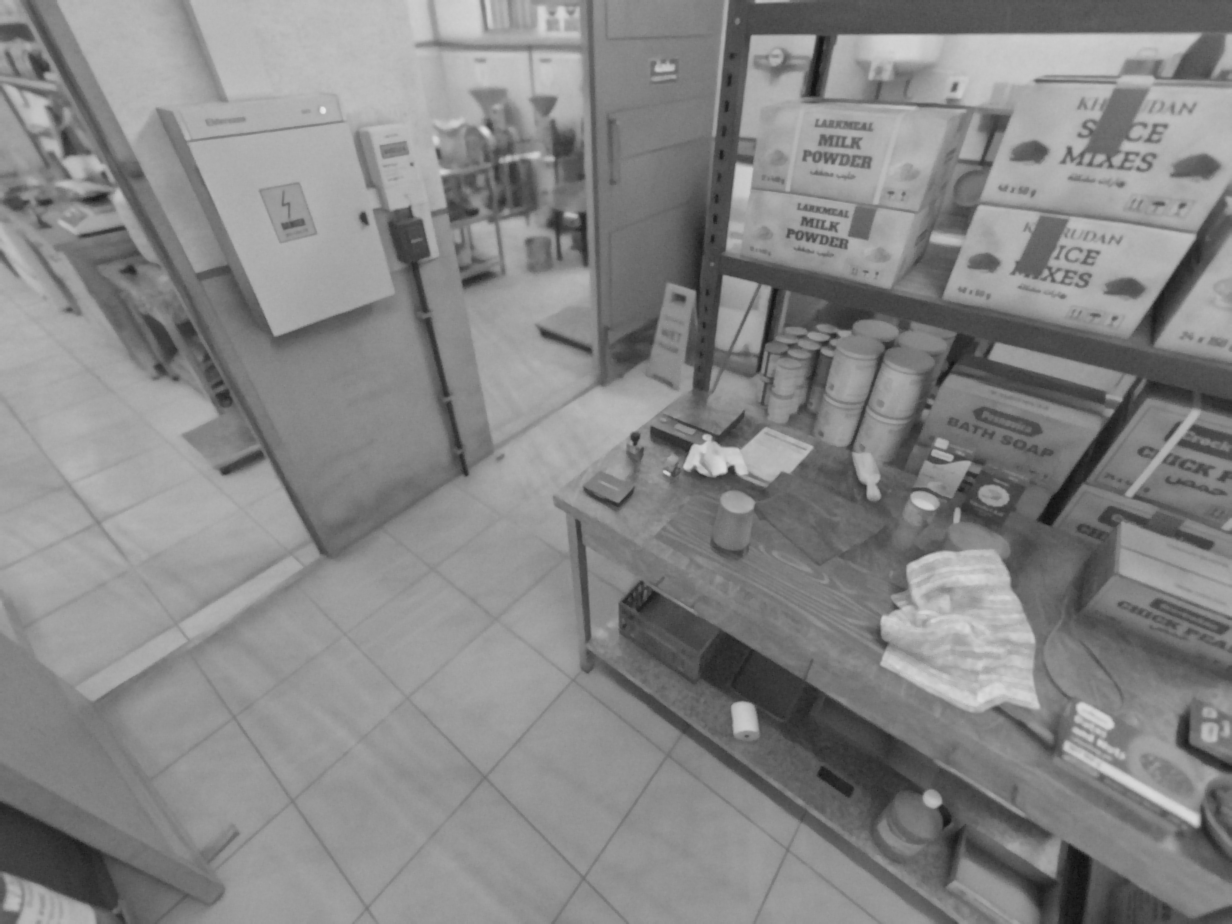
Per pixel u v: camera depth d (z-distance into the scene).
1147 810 0.779
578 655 1.939
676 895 1.401
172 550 2.356
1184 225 0.917
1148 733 0.883
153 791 1.551
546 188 6.413
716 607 1.205
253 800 1.586
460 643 1.982
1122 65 2.152
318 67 1.592
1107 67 2.254
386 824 1.534
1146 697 0.930
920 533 1.234
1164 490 1.122
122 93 1.304
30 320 4.273
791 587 1.120
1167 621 0.969
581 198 4.634
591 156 2.723
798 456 1.458
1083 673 0.966
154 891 1.421
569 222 4.686
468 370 2.503
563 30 5.269
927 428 1.381
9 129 4.515
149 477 2.745
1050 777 0.834
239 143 1.424
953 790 1.404
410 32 1.749
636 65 2.507
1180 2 0.790
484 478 2.706
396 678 1.879
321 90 1.620
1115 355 1.041
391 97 1.781
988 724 0.898
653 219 3.064
